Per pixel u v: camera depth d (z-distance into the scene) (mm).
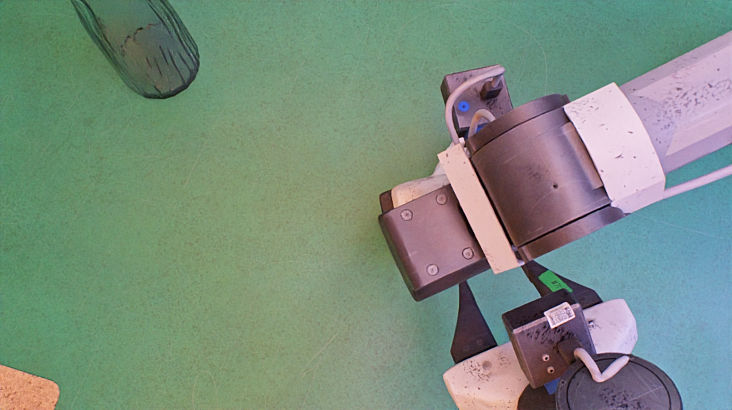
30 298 648
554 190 323
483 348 478
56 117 685
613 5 722
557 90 701
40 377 632
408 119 692
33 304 647
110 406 630
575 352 361
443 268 381
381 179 679
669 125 323
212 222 667
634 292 661
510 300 657
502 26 715
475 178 359
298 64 701
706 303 660
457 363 481
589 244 670
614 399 337
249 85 696
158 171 676
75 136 681
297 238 665
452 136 456
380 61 704
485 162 344
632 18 719
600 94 332
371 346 646
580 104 333
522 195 331
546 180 325
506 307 656
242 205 671
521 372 447
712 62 323
